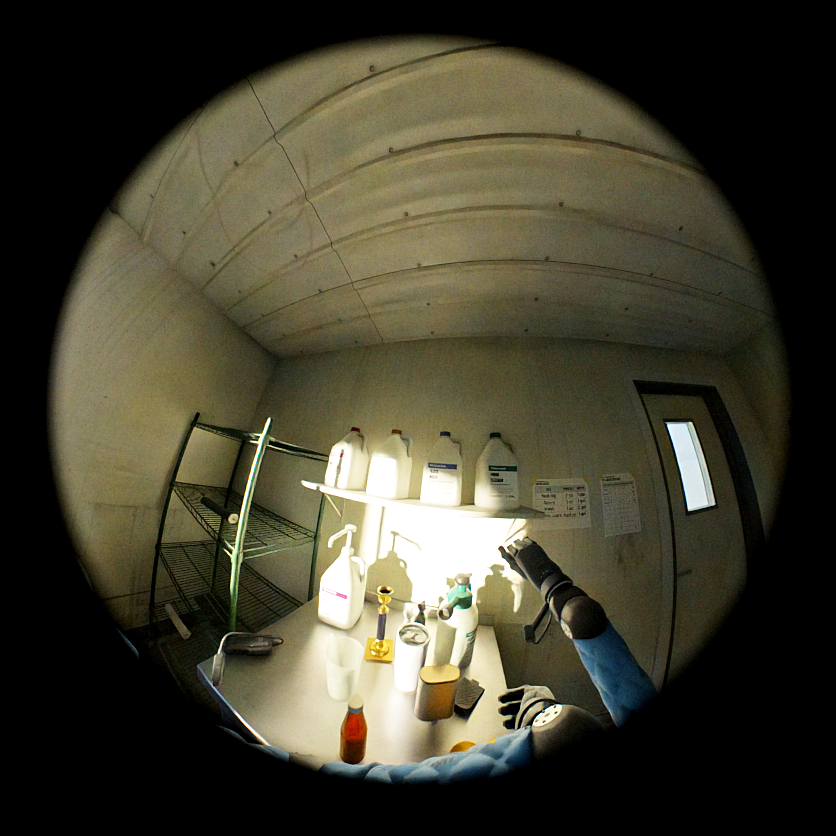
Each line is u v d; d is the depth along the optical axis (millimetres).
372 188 420
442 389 958
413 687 201
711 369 545
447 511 491
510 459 570
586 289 638
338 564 505
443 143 280
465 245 604
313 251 635
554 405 783
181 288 599
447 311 949
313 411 1099
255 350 1249
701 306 401
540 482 661
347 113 198
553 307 771
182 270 549
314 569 648
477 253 628
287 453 971
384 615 367
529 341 973
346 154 308
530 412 799
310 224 523
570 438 701
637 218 294
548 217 423
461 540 638
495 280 729
